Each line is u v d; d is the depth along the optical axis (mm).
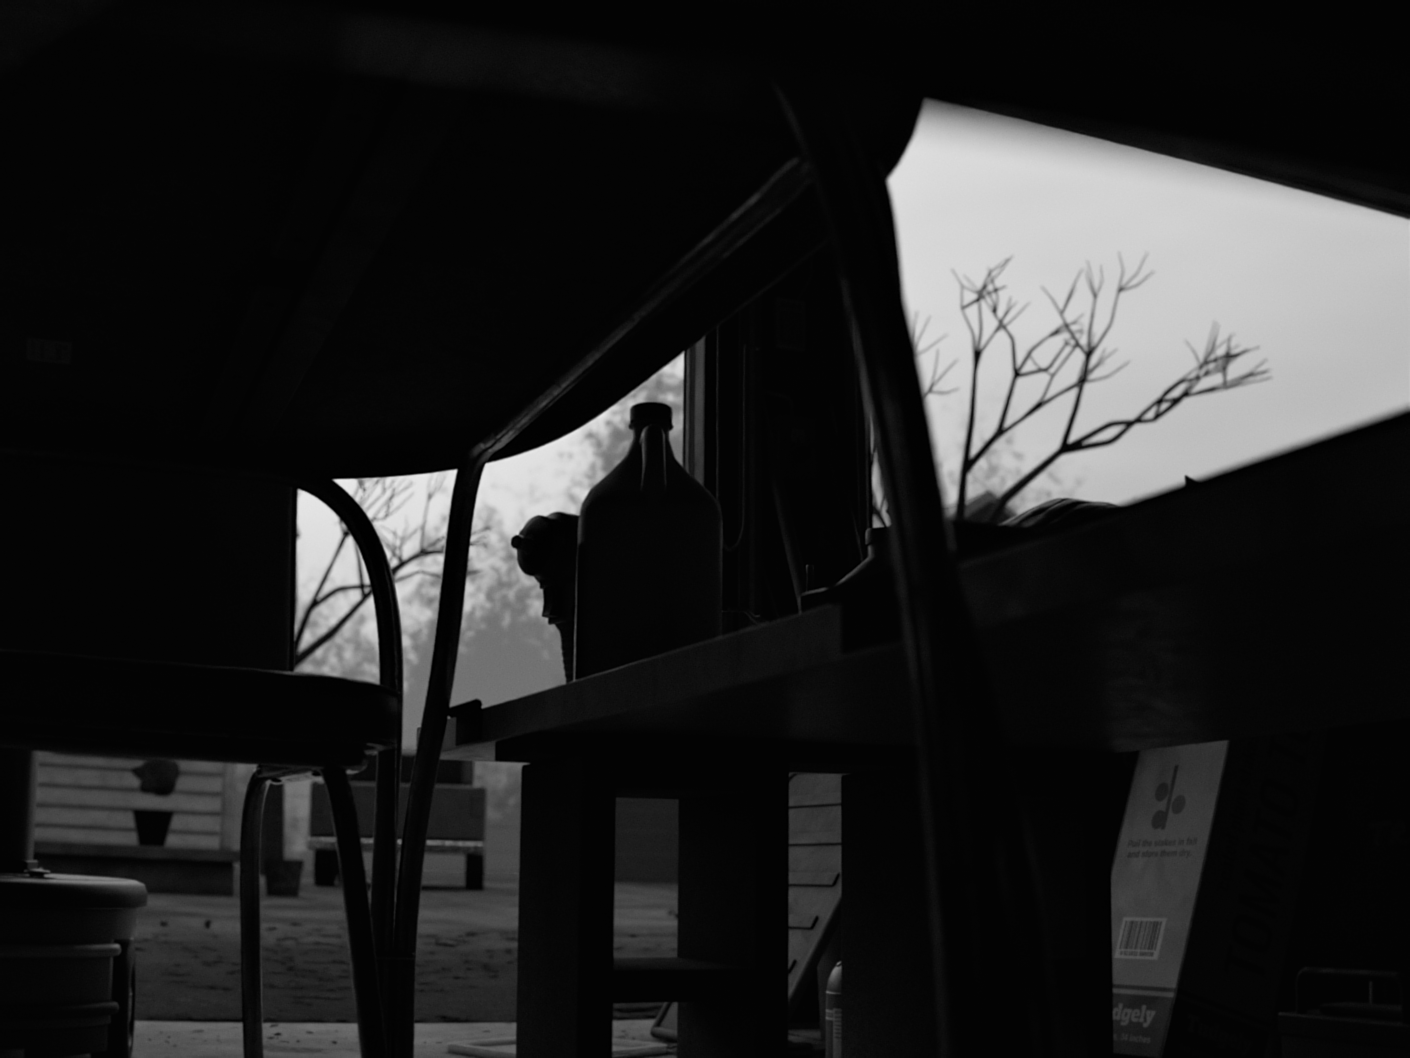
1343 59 156
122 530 1707
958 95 168
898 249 822
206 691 1305
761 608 3153
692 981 1379
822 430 3367
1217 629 787
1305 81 163
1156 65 169
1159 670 949
